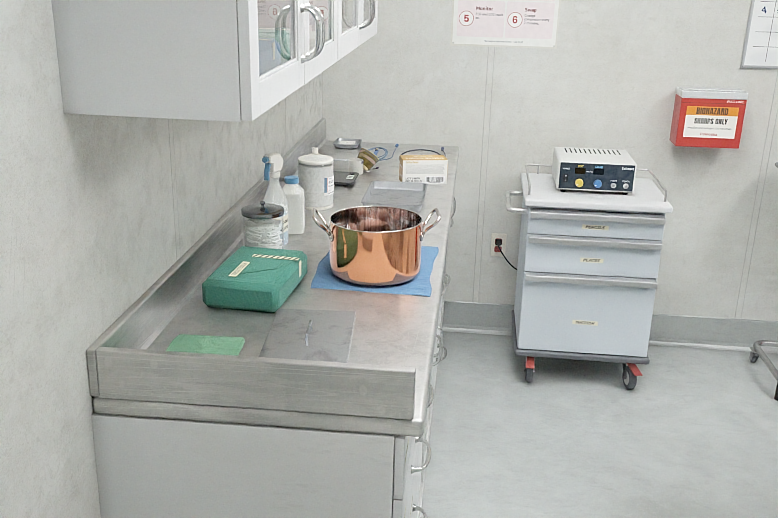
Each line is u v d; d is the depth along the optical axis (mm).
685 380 3781
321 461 1635
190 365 1596
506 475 3049
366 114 3922
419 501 2600
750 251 3952
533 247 3509
